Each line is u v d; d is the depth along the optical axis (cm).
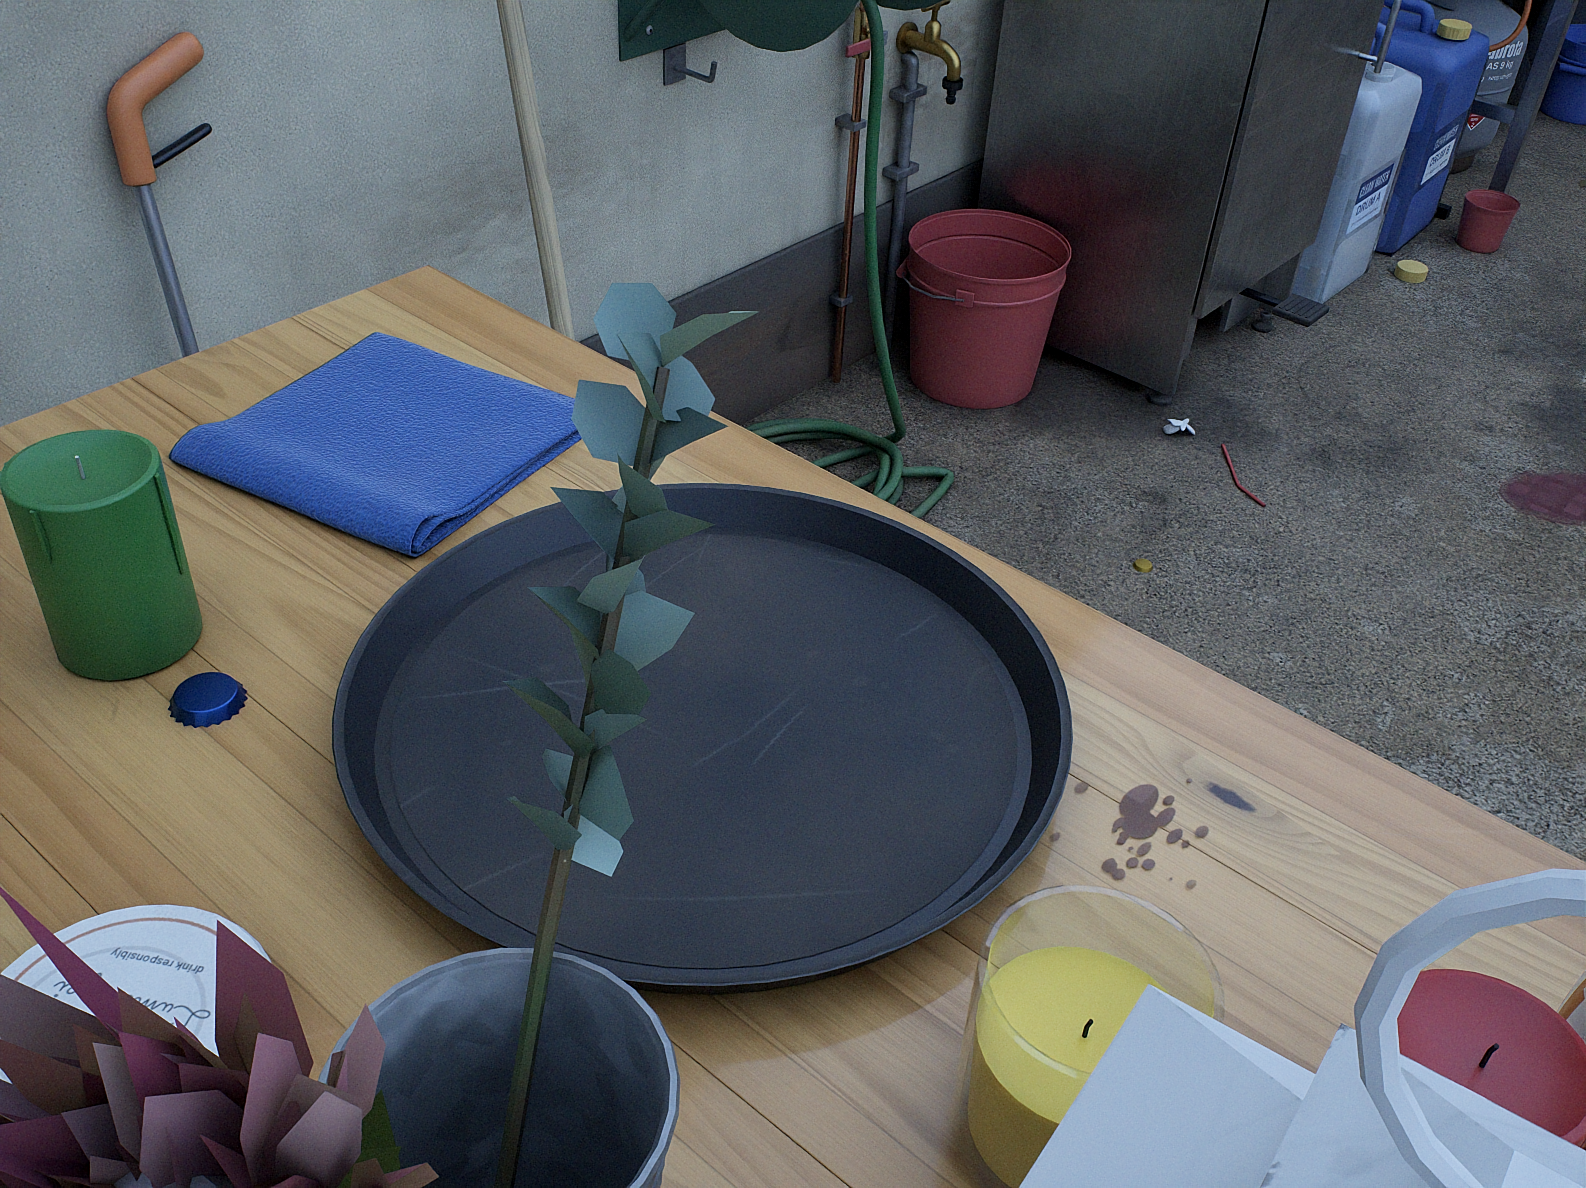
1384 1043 17.2
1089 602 214.5
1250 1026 52.3
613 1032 38.4
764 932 53.8
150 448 61.2
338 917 54.1
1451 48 289.9
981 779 60.5
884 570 71.2
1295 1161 20.1
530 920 53.8
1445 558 227.2
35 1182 19.8
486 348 87.0
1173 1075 26.2
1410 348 279.8
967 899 53.4
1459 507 238.4
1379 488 241.7
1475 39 296.5
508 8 161.6
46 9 136.8
